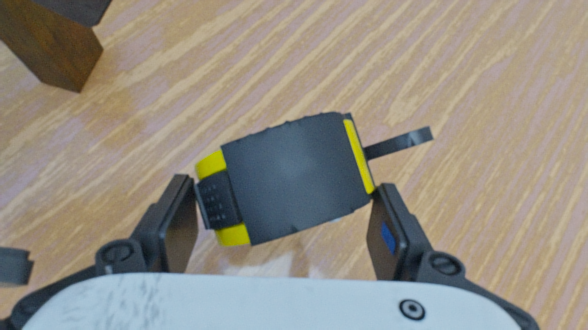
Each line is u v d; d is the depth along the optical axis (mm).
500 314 70
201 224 234
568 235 272
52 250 215
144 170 240
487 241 260
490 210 269
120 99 254
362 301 70
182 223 125
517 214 271
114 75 259
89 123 245
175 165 244
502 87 310
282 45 289
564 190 284
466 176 275
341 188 121
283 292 71
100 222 225
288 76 281
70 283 95
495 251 258
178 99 260
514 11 344
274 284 73
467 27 327
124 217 228
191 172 244
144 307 66
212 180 123
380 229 131
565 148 298
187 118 257
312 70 286
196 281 72
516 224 268
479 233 261
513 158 287
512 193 276
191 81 267
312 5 308
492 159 284
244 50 283
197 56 274
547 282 256
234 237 123
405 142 152
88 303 66
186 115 257
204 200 131
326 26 303
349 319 66
